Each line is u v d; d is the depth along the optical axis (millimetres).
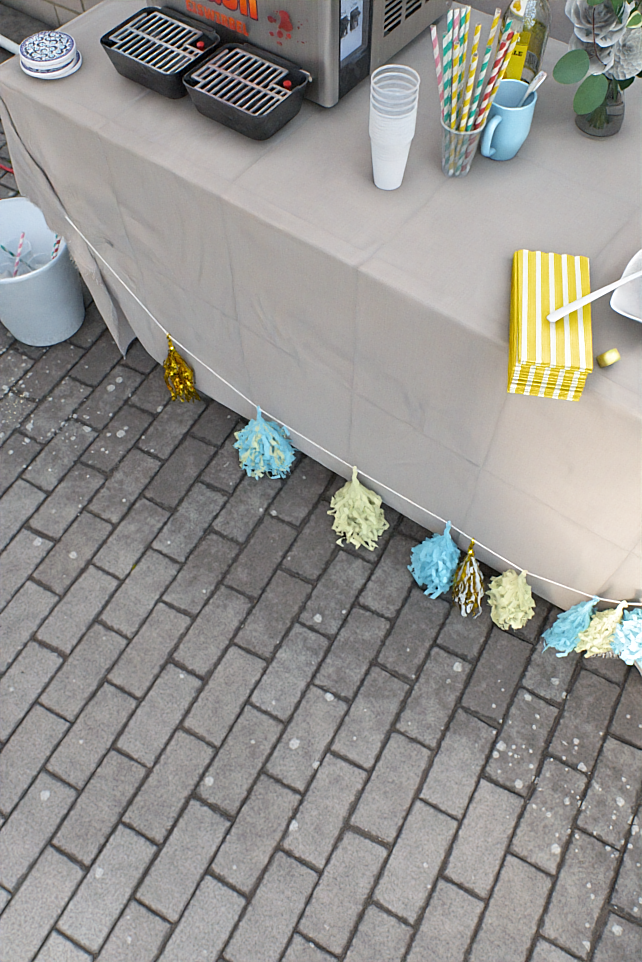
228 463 1844
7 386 1964
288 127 1316
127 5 1512
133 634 1630
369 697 1559
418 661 1597
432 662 1596
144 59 1389
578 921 1359
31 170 1502
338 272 1184
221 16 1307
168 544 1736
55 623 1642
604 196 1225
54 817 1448
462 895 1380
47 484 1816
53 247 1877
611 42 1128
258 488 1809
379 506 1641
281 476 1827
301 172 1257
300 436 1701
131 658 1602
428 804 1460
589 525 1262
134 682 1577
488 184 1240
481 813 1449
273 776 1485
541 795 1464
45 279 1819
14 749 1511
